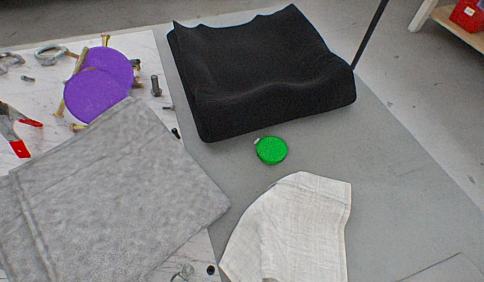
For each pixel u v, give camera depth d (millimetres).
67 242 303
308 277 304
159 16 2213
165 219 323
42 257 296
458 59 2004
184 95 474
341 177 385
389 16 2351
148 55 536
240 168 388
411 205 363
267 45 545
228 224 338
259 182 376
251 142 417
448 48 2086
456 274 308
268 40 557
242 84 465
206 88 414
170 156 375
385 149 418
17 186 342
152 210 330
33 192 338
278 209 340
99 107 393
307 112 426
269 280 272
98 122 388
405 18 2340
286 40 540
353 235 336
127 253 299
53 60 497
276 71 492
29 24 2075
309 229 337
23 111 437
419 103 1704
